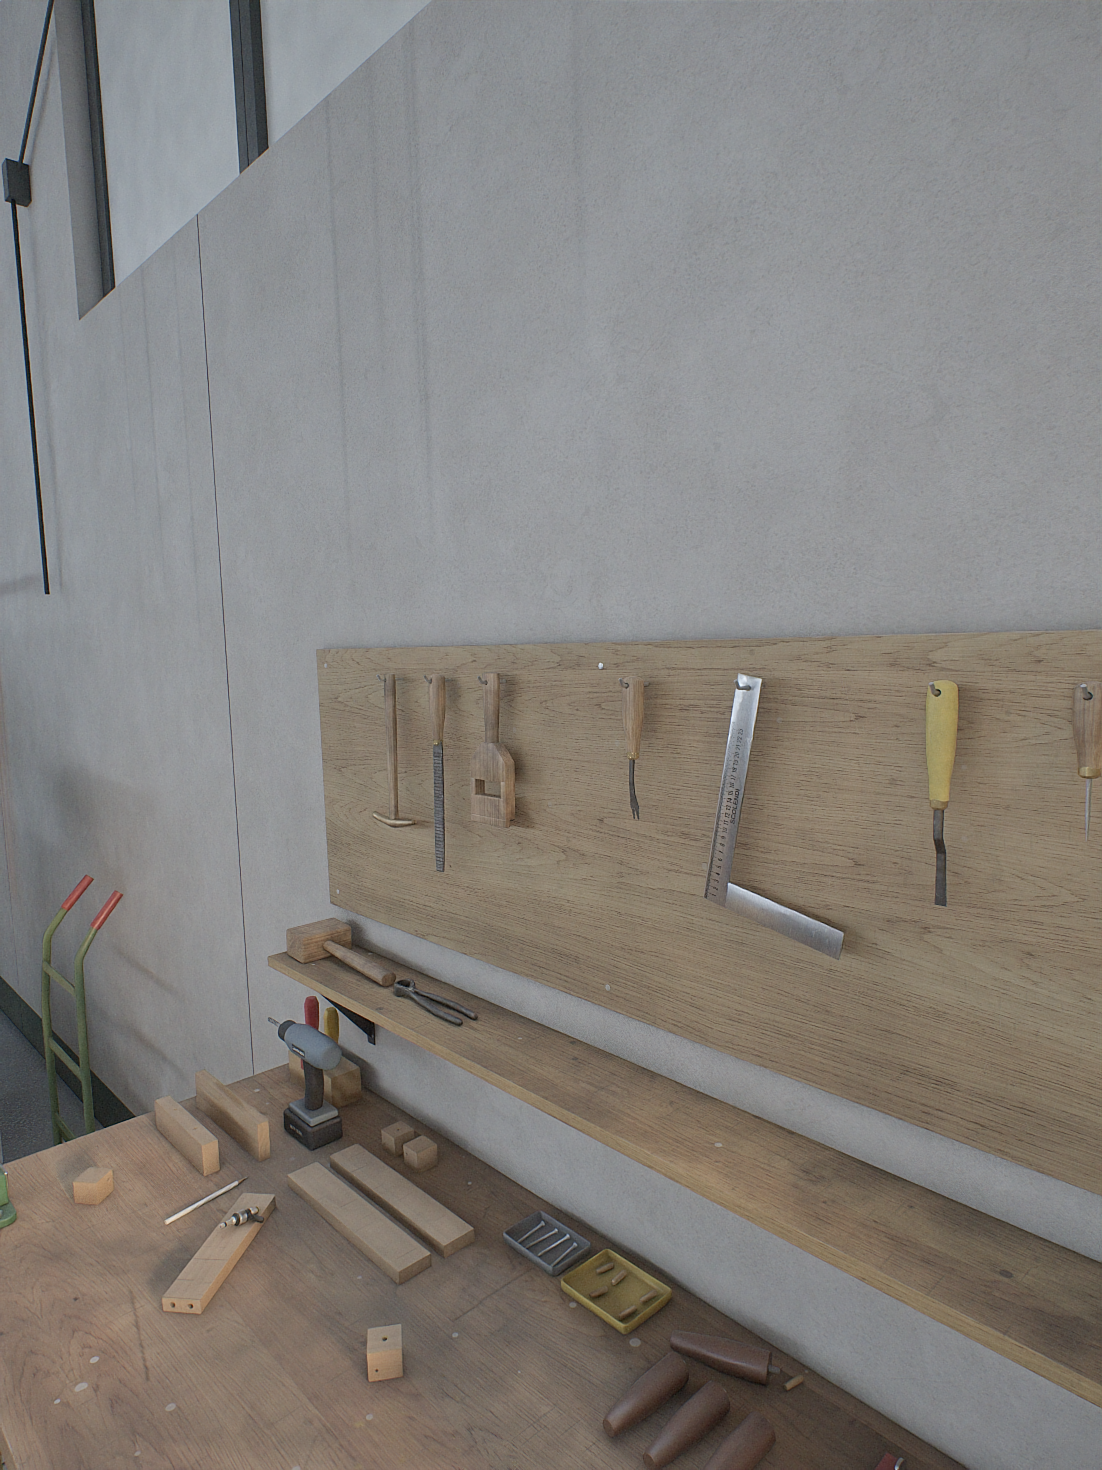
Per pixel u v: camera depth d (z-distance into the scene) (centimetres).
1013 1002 95.3
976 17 90.7
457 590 160.8
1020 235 89.7
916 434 99.0
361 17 183.9
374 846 186.0
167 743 269.7
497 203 144.0
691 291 118.7
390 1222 150.2
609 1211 146.9
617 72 124.2
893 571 102.3
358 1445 111.0
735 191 112.5
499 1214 155.1
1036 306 89.2
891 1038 105.9
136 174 270.7
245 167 219.0
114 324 269.4
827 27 102.0
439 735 159.7
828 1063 112.4
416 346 162.9
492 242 145.7
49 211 302.8
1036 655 90.5
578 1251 144.7
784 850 114.2
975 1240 96.9
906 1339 110.1
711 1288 132.4
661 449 124.7
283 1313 133.4
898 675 101.1
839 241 103.3
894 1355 111.5
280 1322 131.6
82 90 288.5
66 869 362.7
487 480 152.1
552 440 140.0
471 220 148.9
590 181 129.5
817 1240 97.8
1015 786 93.1
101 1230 153.7
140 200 270.3
